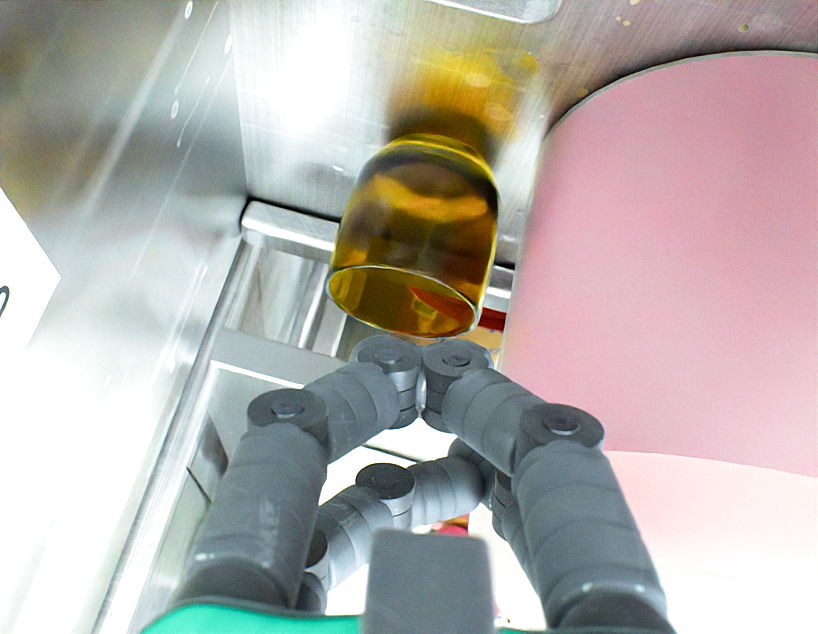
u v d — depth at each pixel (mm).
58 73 197
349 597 512
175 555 695
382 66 334
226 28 332
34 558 274
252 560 115
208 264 417
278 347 482
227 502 128
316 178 432
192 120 319
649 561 117
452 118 353
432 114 354
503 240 439
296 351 482
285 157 421
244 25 334
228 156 397
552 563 120
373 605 75
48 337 234
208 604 100
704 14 266
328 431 158
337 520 178
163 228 320
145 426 377
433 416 178
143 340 334
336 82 352
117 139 246
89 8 204
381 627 72
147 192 288
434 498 193
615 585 111
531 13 246
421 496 192
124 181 262
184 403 460
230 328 490
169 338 377
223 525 122
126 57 236
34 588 282
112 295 280
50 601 304
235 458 141
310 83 358
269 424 151
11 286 198
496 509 196
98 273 261
